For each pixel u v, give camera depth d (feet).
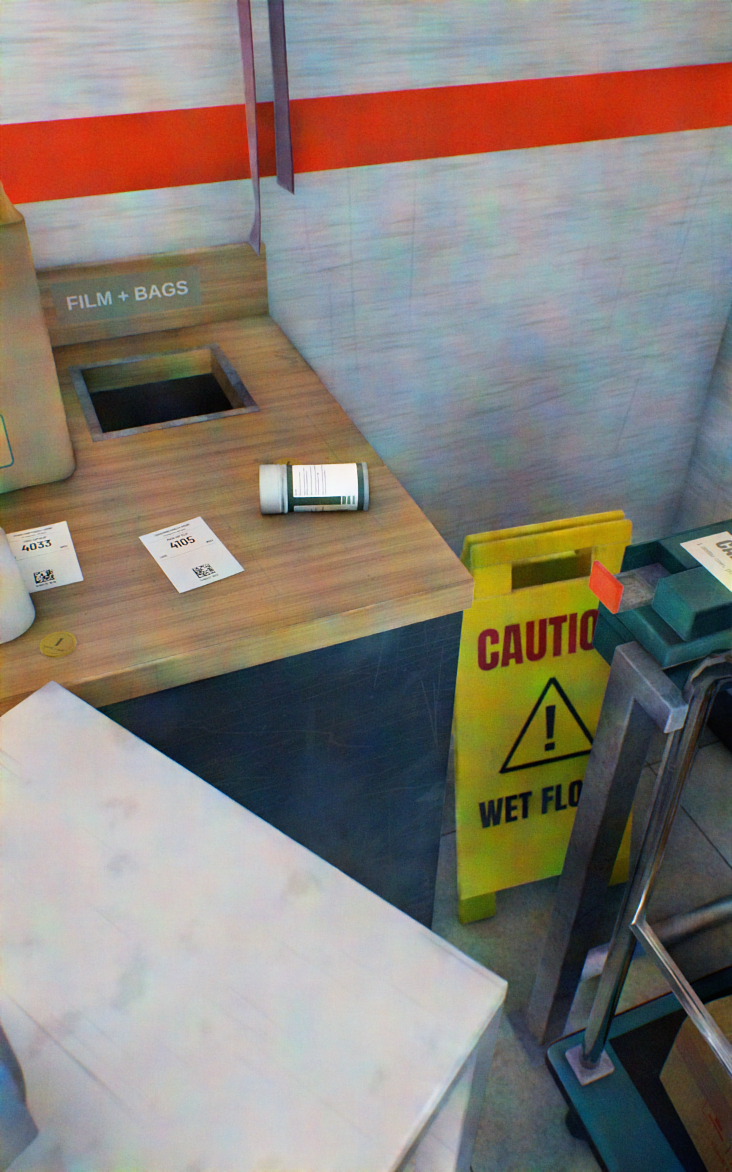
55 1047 1.535
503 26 3.635
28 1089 1.484
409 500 2.856
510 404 4.747
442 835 5.264
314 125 3.586
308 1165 1.403
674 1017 3.938
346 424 3.207
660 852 2.816
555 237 4.274
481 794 4.528
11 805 1.906
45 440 2.822
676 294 4.730
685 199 4.416
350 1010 1.585
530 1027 4.390
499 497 5.098
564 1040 3.879
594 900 3.651
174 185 3.525
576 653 4.357
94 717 2.092
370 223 3.904
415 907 3.527
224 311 3.821
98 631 2.392
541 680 4.363
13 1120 1.360
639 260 4.523
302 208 3.760
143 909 1.728
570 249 4.341
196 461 3.019
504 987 1.621
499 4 3.581
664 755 2.600
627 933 3.104
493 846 4.675
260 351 3.635
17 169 3.298
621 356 4.834
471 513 5.090
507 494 5.107
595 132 4.040
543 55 3.760
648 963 4.686
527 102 3.848
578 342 4.677
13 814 1.889
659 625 2.571
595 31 3.782
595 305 4.582
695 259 4.645
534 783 4.590
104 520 2.765
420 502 4.907
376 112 3.645
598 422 5.045
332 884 1.771
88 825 1.870
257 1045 1.539
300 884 1.770
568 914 3.714
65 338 3.644
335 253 3.924
